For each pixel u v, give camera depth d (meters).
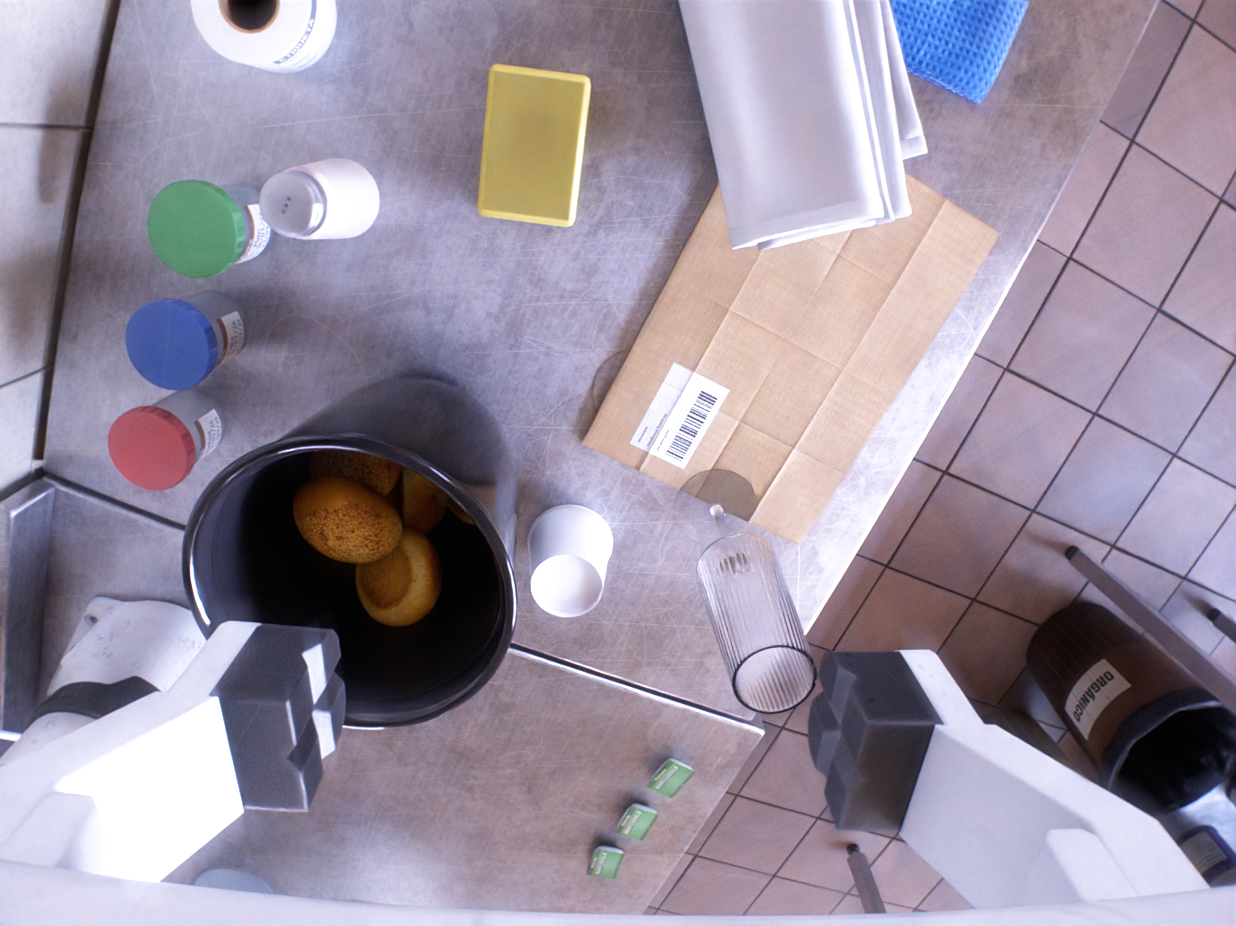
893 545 1.666
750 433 0.600
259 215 0.511
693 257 0.548
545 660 0.689
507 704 0.706
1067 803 0.070
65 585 0.655
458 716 0.711
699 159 0.527
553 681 0.696
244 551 0.472
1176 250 1.418
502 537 0.439
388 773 0.739
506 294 0.562
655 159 0.527
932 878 2.093
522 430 0.603
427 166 0.527
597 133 0.520
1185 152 1.347
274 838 0.776
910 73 0.505
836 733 0.095
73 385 0.584
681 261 0.549
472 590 0.552
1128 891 0.059
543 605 0.583
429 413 0.475
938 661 0.094
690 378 0.582
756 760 1.898
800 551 0.646
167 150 0.518
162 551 0.642
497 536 0.408
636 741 0.724
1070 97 0.509
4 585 0.587
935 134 0.520
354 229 0.510
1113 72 0.502
